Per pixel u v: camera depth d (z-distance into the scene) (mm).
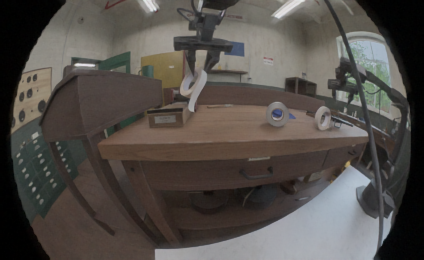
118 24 1533
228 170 343
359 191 199
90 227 508
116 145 239
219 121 408
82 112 187
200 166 331
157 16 1682
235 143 257
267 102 908
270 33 2022
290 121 446
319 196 276
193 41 211
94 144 247
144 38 1913
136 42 1921
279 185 927
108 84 279
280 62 2358
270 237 200
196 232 741
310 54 2058
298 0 632
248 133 298
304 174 399
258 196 738
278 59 2326
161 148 250
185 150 256
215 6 135
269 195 734
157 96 756
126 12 1350
